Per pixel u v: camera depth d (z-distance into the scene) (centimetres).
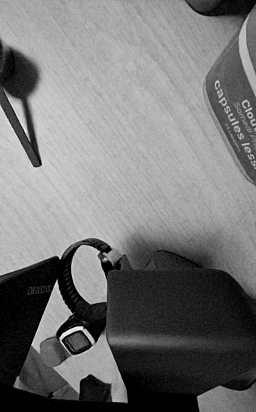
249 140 17.2
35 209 24.0
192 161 22.0
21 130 20.3
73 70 20.5
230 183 22.4
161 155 22.0
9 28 20.0
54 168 22.8
